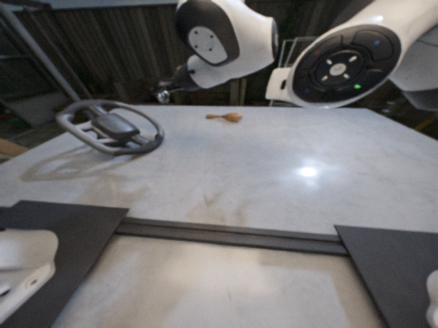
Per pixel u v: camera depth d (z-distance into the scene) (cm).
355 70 12.0
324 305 24.7
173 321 23.5
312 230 34.9
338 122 84.8
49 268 25.5
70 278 25.0
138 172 52.5
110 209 35.8
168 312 24.3
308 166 53.7
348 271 28.4
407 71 14.4
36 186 47.8
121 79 271.2
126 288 26.9
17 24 88.8
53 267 26.1
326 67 12.9
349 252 27.5
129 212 39.5
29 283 24.0
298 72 14.2
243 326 23.0
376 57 11.1
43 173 52.9
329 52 12.2
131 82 233.1
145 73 259.6
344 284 26.8
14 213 35.4
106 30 216.2
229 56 25.0
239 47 24.4
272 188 45.5
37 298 23.0
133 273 28.7
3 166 56.6
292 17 190.5
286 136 72.3
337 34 11.6
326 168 52.7
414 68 13.9
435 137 196.4
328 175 49.8
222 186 46.5
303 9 184.1
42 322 21.0
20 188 47.2
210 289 26.6
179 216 38.3
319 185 46.2
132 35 218.8
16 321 21.1
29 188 47.1
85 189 46.4
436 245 28.2
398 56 10.7
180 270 28.9
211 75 32.0
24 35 92.5
